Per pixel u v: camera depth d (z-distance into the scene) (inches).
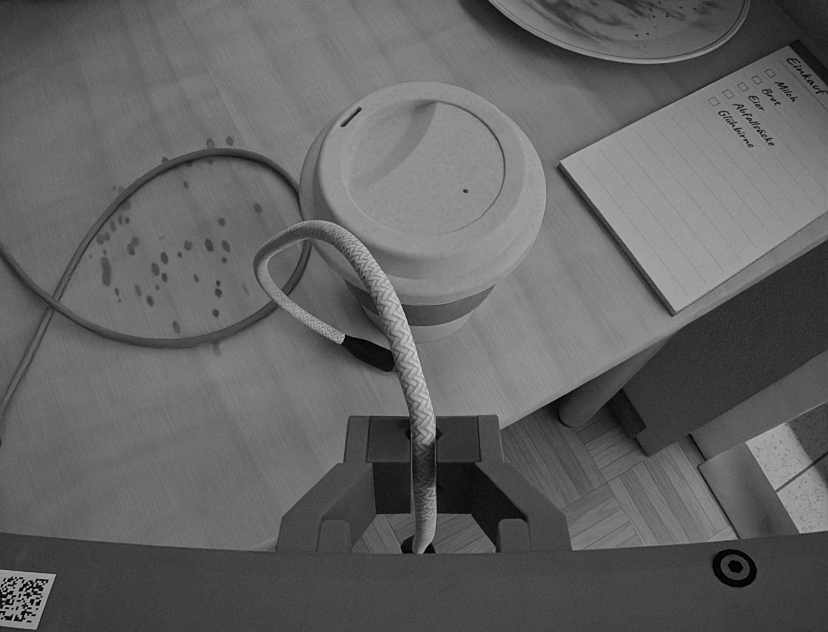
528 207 10.22
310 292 14.24
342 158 10.18
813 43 17.58
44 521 12.50
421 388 6.22
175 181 15.27
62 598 4.41
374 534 40.61
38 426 13.20
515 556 4.76
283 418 13.28
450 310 11.43
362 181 10.19
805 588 4.30
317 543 5.23
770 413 33.20
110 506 12.63
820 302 22.15
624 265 14.42
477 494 6.11
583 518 40.79
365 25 16.91
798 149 15.28
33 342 13.67
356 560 4.77
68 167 15.48
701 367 31.70
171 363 13.70
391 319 6.31
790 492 40.99
